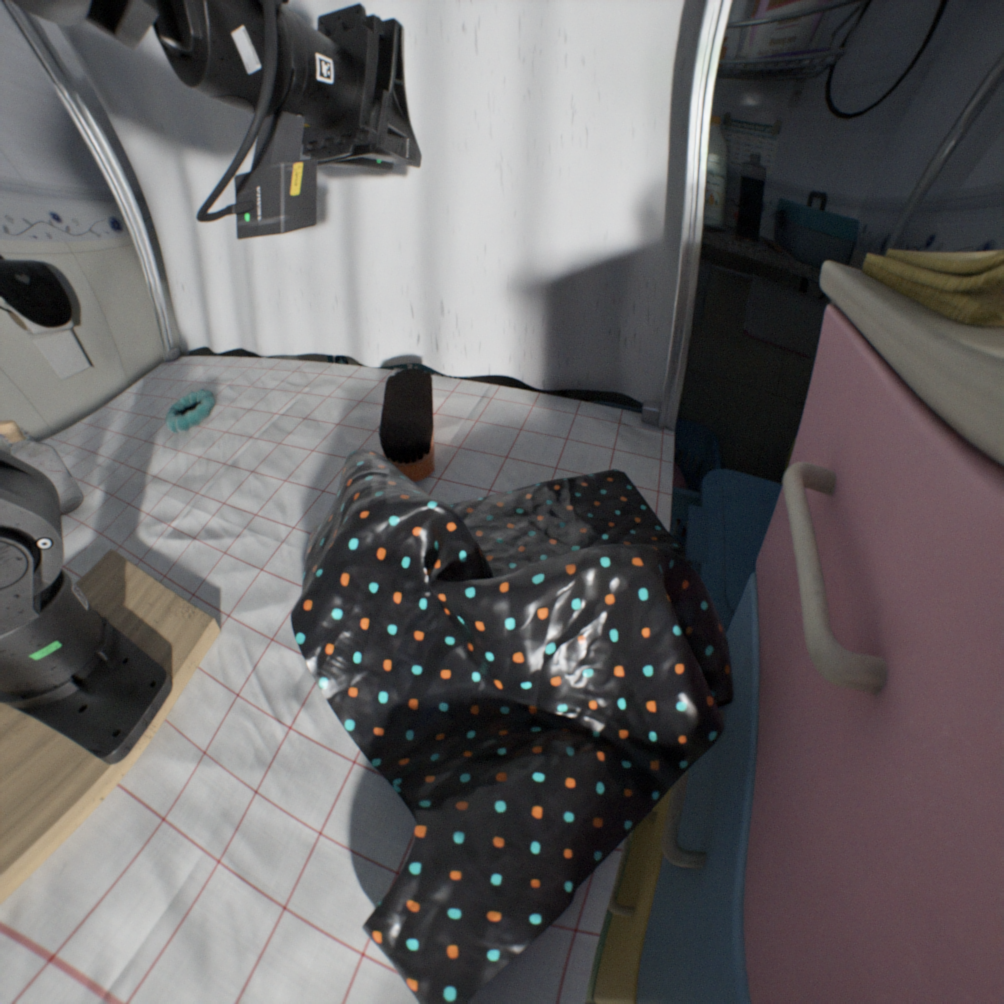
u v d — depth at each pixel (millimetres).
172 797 223
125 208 576
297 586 362
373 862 218
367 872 213
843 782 149
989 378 116
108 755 214
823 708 190
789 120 878
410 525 304
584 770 248
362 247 545
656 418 531
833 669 149
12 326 973
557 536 403
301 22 217
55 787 210
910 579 137
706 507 720
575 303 528
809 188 940
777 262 864
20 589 199
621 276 507
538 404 563
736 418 1405
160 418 572
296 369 646
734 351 1295
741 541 656
